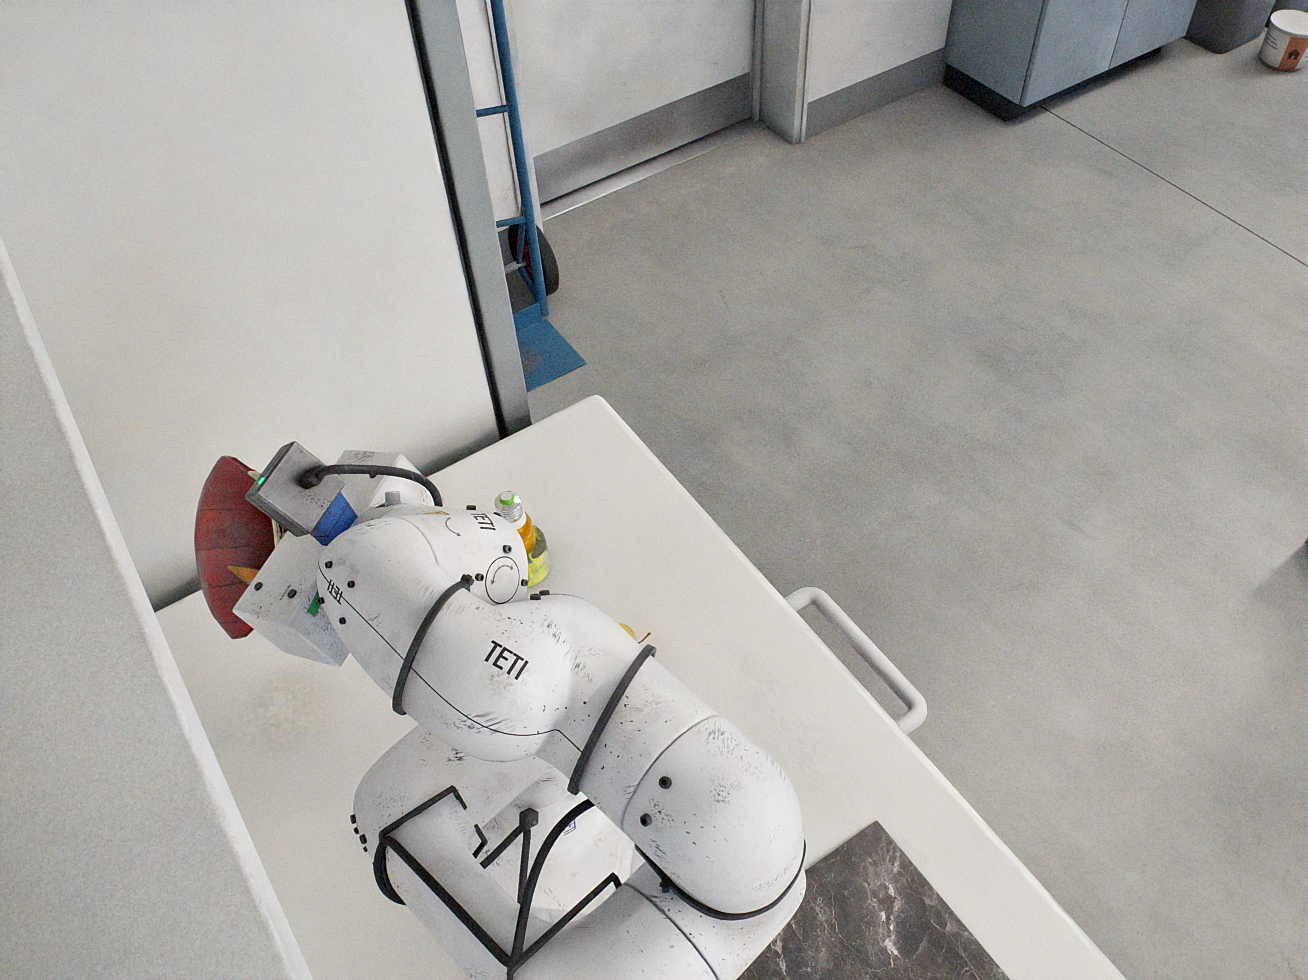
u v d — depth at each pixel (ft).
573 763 1.802
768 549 7.162
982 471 7.501
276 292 3.269
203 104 2.770
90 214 2.788
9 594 0.784
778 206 9.525
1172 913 5.542
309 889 3.003
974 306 8.583
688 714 1.775
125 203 2.822
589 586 3.617
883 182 9.688
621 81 9.260
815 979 2.784
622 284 8.943
